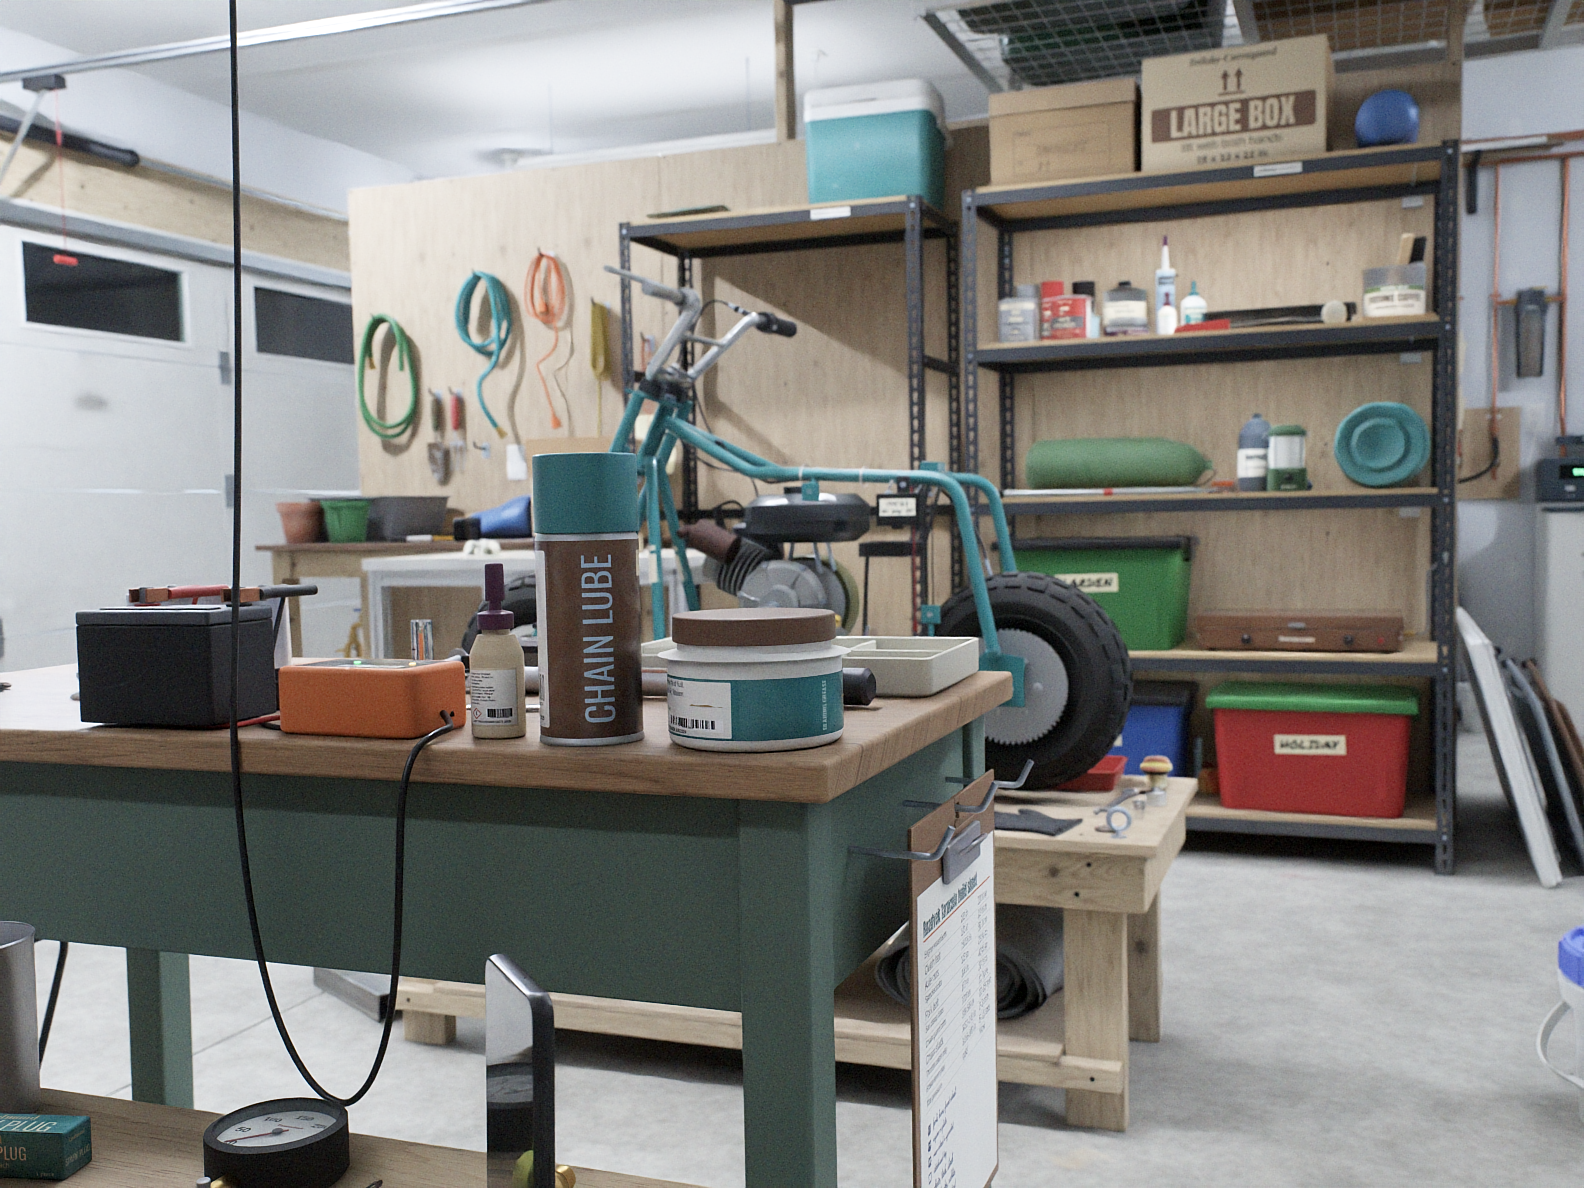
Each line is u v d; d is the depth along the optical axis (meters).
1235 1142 2.236
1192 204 4.322
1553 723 3.885
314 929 1.020
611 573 0.927
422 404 5.327
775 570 2.628
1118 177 3.963
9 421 5.553
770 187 4.809
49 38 5.730
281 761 0.987
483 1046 2.697
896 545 2.522
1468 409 6.382
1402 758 3.839
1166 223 4.380
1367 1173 2.130
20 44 5.672
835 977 0.951
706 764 0.877
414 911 0.990
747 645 0.884
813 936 0.890
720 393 4.916
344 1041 2.742
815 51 6.008
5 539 5.535
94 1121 0.923
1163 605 4.026
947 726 1.095
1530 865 3.864
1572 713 5.917
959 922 1.078
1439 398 3.715
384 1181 0.829
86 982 3.135
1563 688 5.923
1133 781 2.670
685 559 2.771
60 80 5.227
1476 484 6.389
